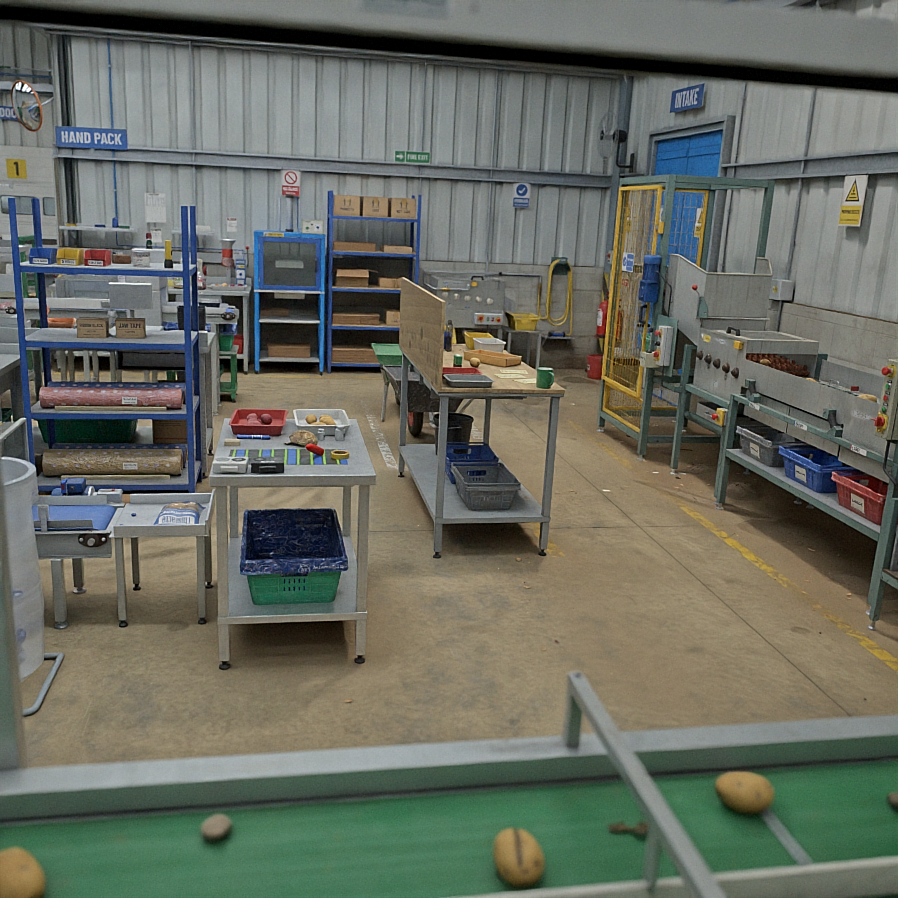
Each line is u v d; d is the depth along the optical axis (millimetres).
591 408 8383
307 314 9828
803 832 1362
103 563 4305
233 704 3148
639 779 1185
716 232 7707
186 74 9046
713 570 4585
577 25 806
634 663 3576
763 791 1378
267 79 9200
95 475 5126
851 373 5219
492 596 4144
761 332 6087
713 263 7776
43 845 1258
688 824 1367
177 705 3125
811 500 4586
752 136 7165
